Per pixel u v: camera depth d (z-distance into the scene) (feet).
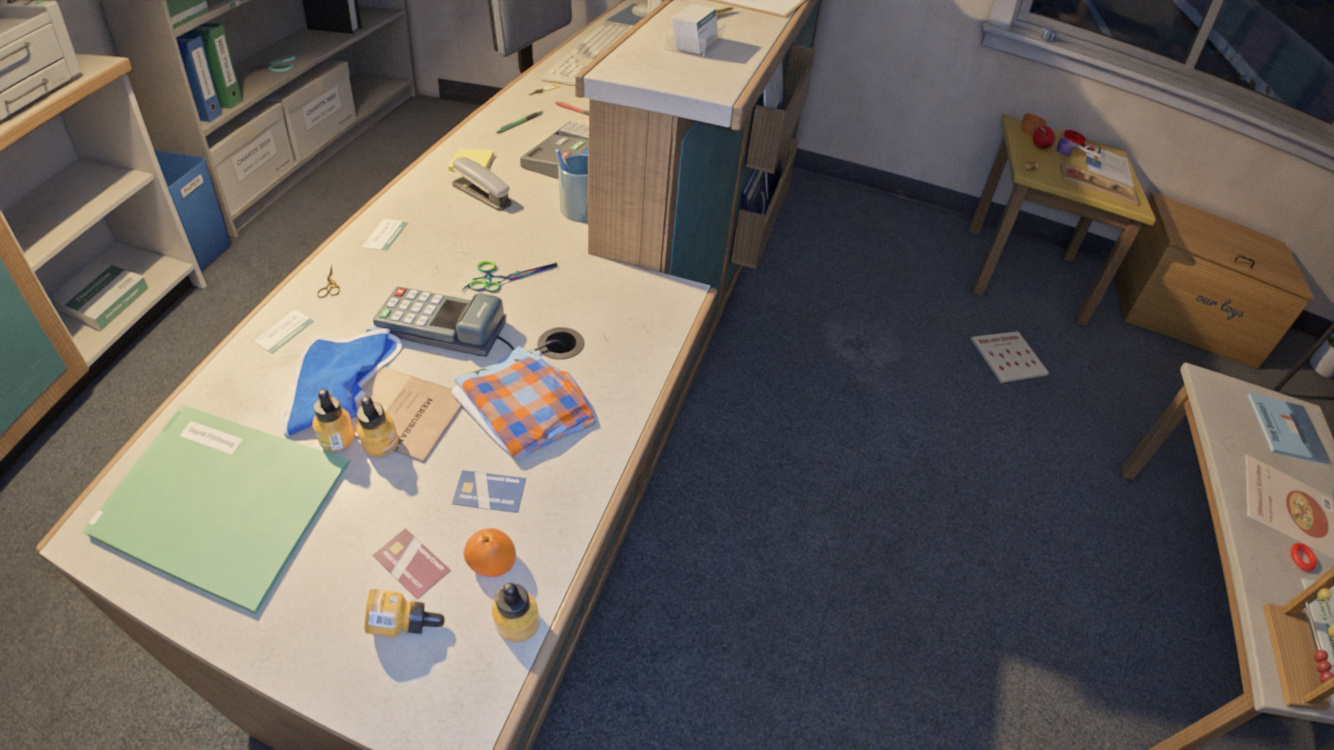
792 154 7.168
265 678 2.322
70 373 5.735
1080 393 7.153
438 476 3.005
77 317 6.290
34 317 5.197
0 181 5.604
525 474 3.050
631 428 3.265
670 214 3.791
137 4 5.901
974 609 5.380
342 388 3.122
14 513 5.134
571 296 3.849
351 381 3.176
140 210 6.707
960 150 8.728
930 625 5.274
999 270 8.540
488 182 4.285
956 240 8.899
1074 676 4.990
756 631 5.181
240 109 7.357
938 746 4.615
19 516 5.123
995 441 6.607
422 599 2.615
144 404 6.125
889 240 8.742
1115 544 5.856
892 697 4.865
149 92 6.713
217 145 7.274
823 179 9.618
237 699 2.860
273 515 2.757
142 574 2.524
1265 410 5.164
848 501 6.036
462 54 9.992
